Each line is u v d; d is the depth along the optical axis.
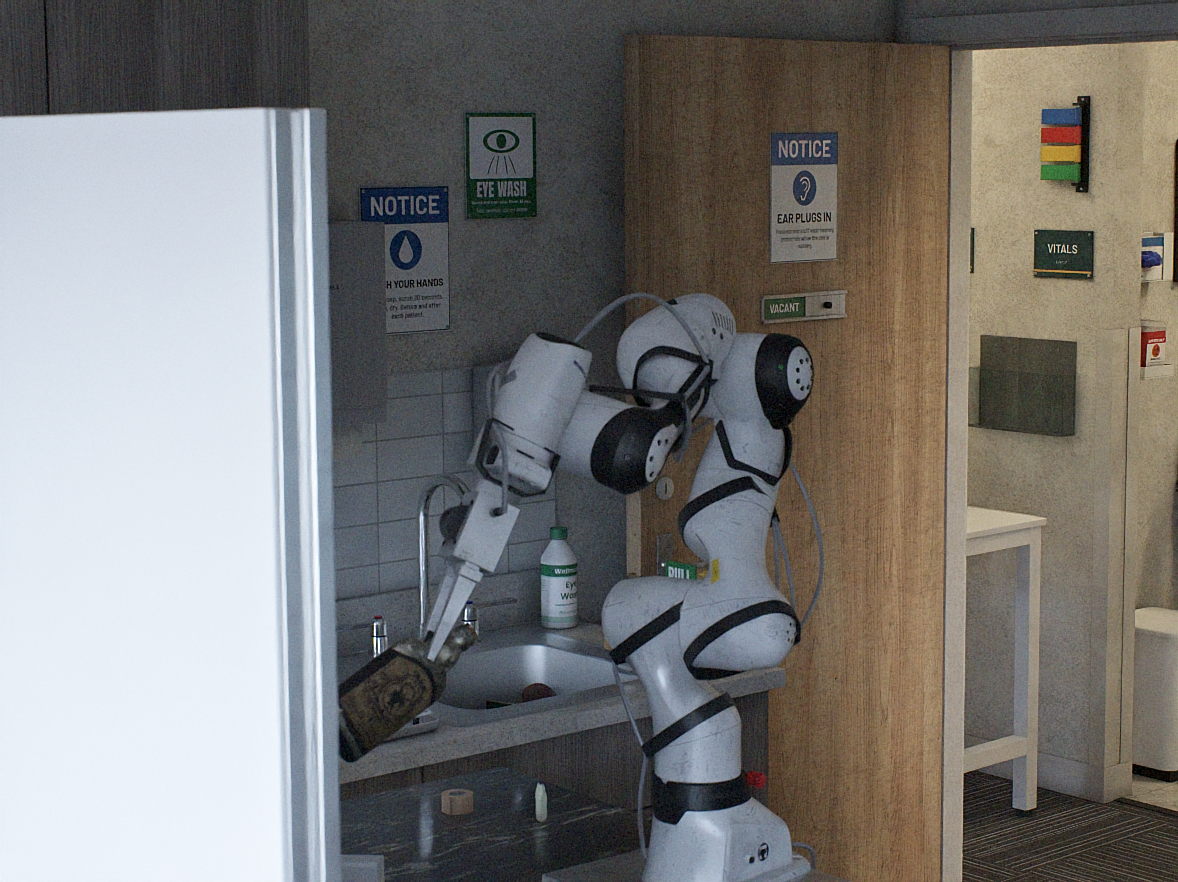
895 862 5.024
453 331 4.321
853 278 4.770
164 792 1.610
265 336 1.452
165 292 1.550
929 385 4.964
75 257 1.651
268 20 3.621
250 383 1.472
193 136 1.503
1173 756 6.624
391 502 4.262
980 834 6.144
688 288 4.450
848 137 4.723
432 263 4.271
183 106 3.537
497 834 3.202
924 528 4.994
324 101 4.092
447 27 4.251
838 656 4.838
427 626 2.570
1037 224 6.434
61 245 1.667
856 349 4.795
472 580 2.517
